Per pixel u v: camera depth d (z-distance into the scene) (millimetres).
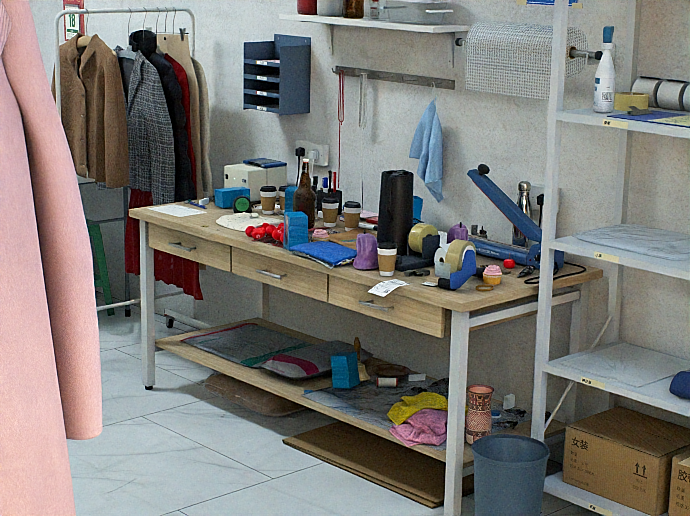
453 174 5031
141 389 5538
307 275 4648
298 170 5603
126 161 5532
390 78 5197
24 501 1534
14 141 1519
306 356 5134
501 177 4859
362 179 5403
